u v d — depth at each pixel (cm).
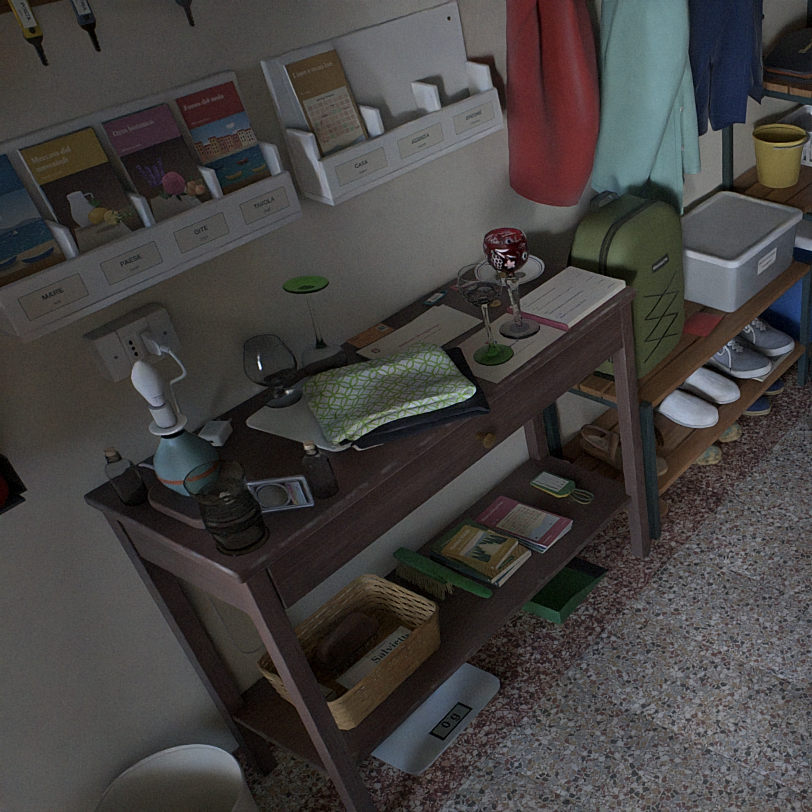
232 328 167.1
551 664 229.1
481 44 194.1
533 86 195.6
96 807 168.5
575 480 247.2
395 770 206.6
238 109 152.4
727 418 278.2
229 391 170.8
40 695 159.3
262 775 204.7
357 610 207.1
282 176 157.9
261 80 156.5
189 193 148.3
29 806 164.4
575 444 267.9
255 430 166.9
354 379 172.5
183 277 156.3
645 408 232.8
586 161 211.9
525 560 224.8
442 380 173.4
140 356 151.2
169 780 181.2
